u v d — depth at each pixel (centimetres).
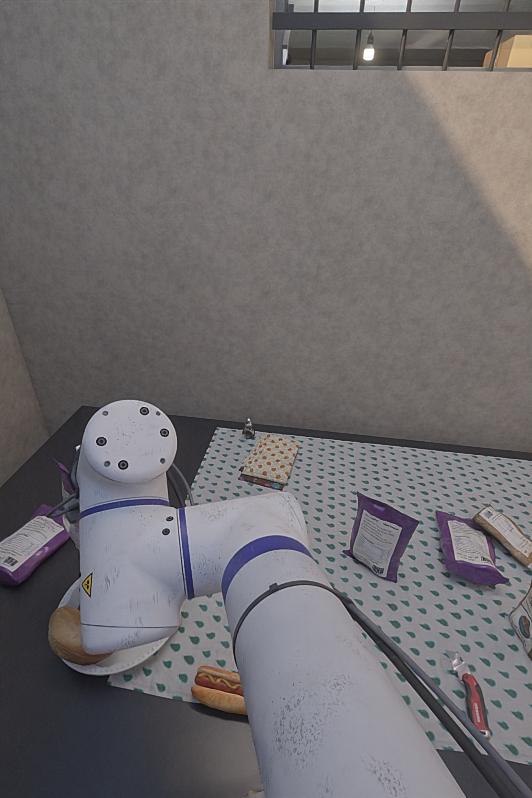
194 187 123.9
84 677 82.9
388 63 419.0
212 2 101.0
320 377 152.1
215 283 138.9
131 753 72.7
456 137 108.2
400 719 21.8
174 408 169.8
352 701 22.2
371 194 118.1
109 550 41.1
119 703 79.2
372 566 103.4
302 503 125.4
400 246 124.3
